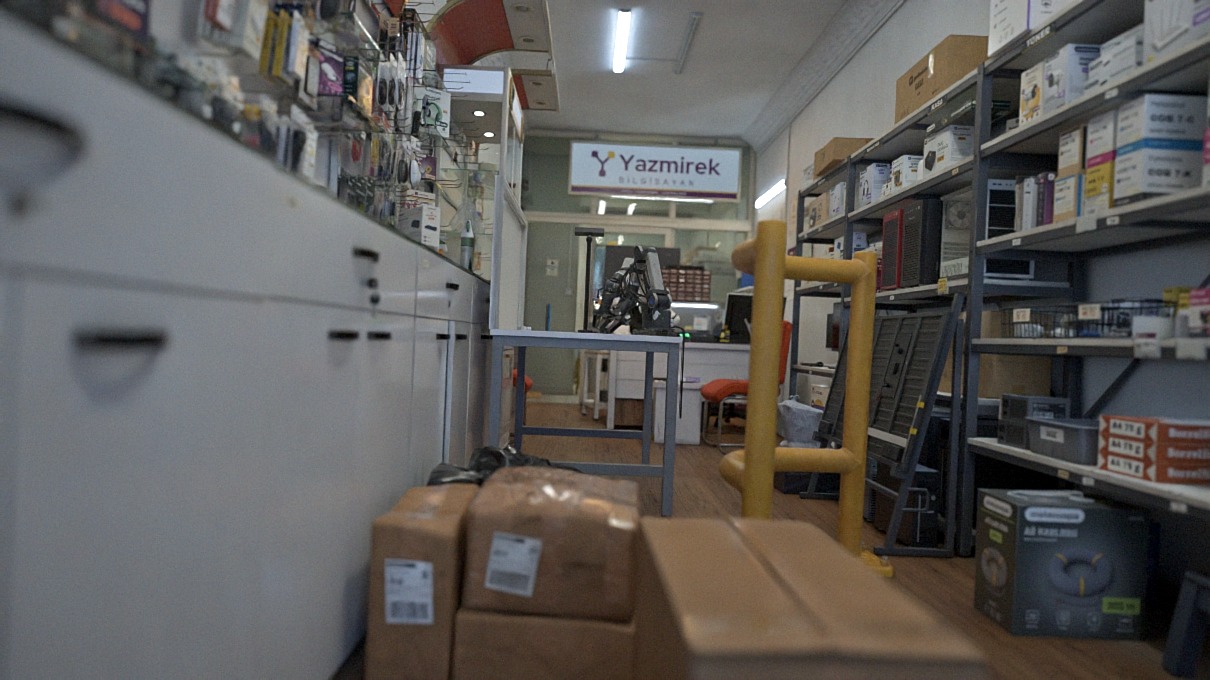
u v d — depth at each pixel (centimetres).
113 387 76.3
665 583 102.1
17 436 63.6
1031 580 202.4
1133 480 193.7
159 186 82.9
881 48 491.8
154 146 81.6
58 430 68.6
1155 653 194.4
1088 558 202.4
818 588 101.2
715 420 733.6
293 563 130.0
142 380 81.3
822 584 103.0
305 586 136.2
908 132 361.5
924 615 93.5
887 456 287.1
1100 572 202.4
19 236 62.9
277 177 116.6
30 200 63.6
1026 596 202.4
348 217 151.3
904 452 276.6
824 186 490.5
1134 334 196.5
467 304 302.2
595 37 587.6
